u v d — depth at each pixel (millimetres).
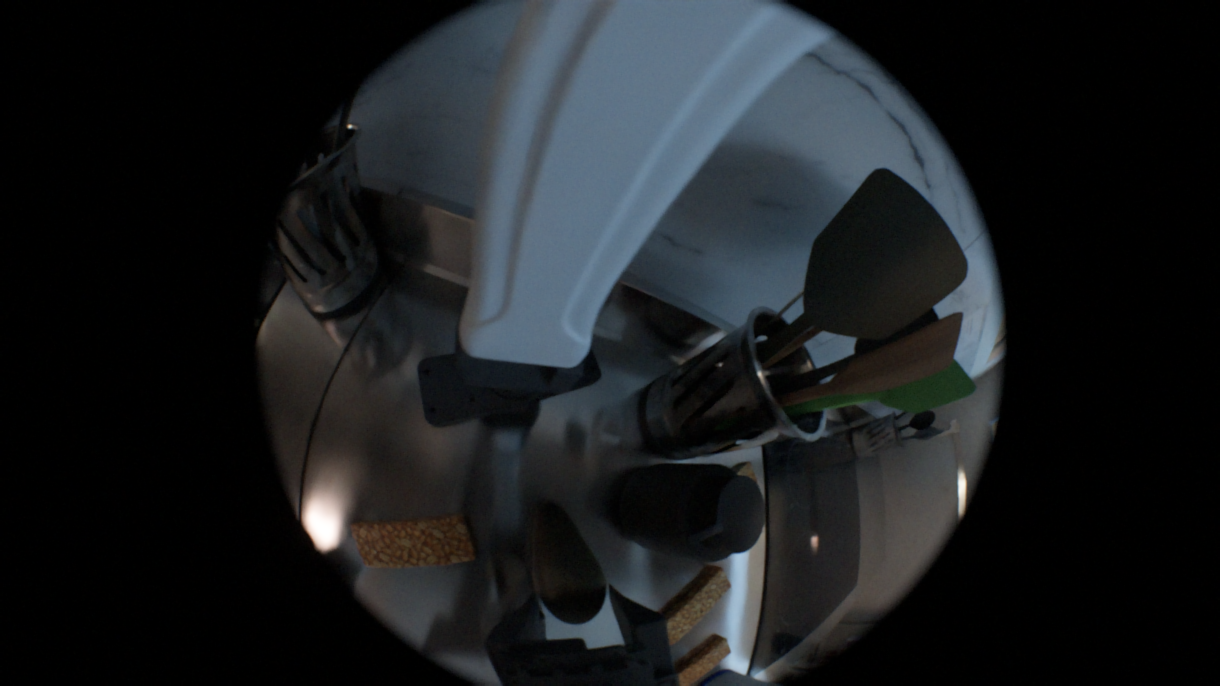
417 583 106
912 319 77
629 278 263
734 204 190
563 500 216
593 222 52
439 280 251
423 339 215
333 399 135
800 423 210
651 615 101
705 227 214
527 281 66
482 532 165
